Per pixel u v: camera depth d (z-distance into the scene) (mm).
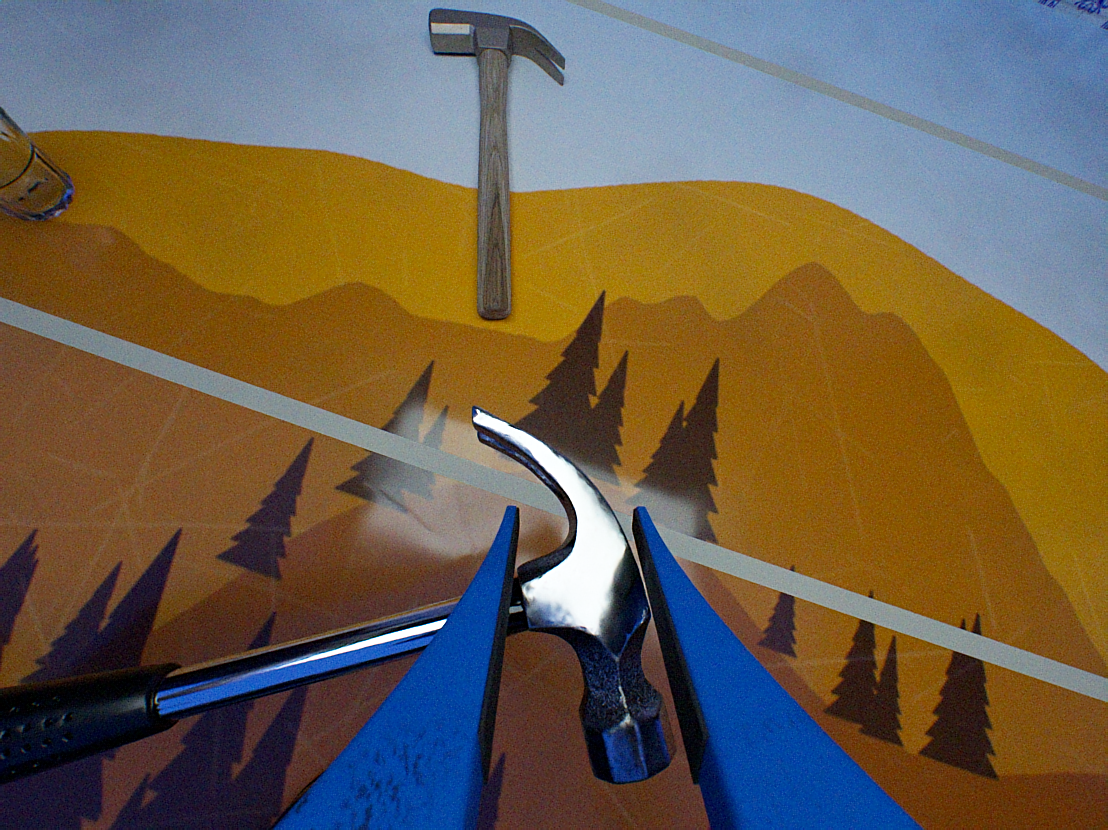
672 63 473
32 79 397
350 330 369
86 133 389
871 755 329
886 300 427
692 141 450
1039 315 441
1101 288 457
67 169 379
